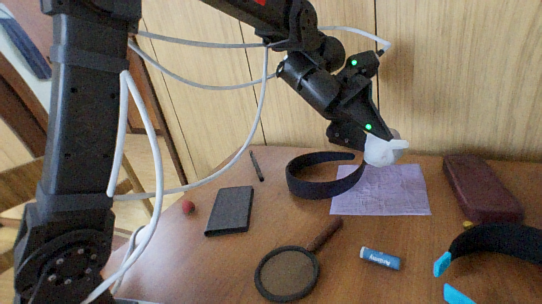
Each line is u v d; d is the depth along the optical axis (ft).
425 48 1.882
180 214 1.933
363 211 1.654
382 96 2.133
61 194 0.914
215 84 2.757
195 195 2.109
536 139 1.861
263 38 1.507
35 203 1.027
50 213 0.913
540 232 1.181
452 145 2.073
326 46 1.558
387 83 2.078
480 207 1.431
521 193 1.598
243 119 2.798
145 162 8.786
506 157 1.965
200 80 2.815
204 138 3.151
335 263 1.373
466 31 1.756
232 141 2.991
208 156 3.252
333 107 1.480
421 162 2.001
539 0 1.612
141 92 10.193
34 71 14.330
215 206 1.859
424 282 1.217
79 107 0.898
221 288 1.357
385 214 1.604
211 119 2.981
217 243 1.628
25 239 0.986
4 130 5.030
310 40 1.437
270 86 2.505
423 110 2.054
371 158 1.374
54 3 0.824
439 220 1.504
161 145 9.815
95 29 0.888
